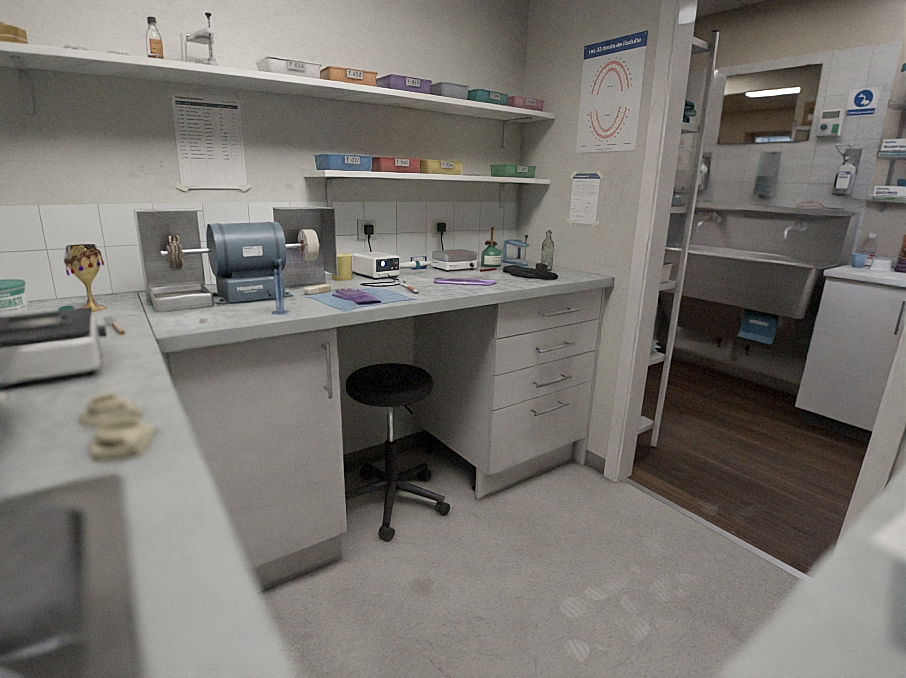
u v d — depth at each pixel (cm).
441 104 187.0
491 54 213.9
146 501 53.5
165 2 143.5
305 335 136.1
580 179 210.5
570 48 203.9
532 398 199.9
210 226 140.9
